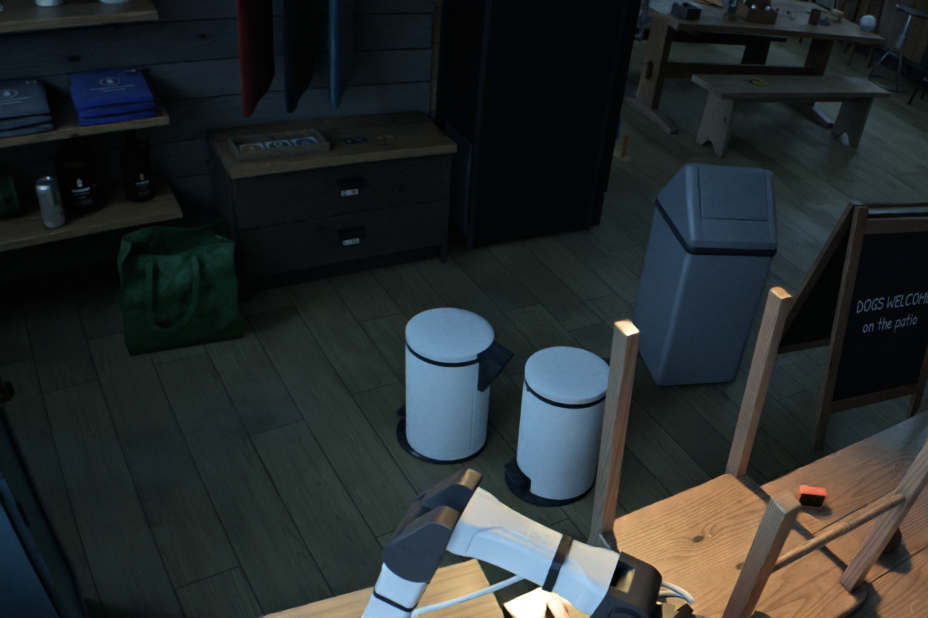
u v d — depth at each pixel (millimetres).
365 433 2508
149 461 2166
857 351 2969
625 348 1237
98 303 2561
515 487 2515
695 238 2700
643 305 3138
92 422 2194
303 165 2596
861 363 3017
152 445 2210
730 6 4813
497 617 1269
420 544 844
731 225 2764
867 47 8420
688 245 2716
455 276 3284
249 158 2487
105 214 2320
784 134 5727
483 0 2774
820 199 4985
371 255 3043
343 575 2109
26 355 2289
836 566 1587
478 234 3429
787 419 3198
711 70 5379
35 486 1513
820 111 6197
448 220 3490
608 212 4073
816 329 3247
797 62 7428
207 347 2571
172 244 2458
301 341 2731
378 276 3137
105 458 2120
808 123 6080
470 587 1295
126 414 2259
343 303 2951
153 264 2335
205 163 2644
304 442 2404
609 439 1352
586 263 3644
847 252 2700
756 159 5196
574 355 2406
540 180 3472
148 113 2183
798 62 7438
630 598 893
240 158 2465
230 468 2244
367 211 2911
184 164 2590
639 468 2756
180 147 2544
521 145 3286
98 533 1945
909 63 7917
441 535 830
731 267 2846
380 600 953
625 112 5205
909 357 3184
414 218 3075
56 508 1950
